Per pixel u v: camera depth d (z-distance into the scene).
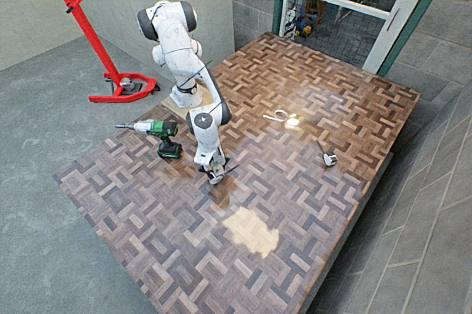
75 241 1.630
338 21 3.341
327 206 1.035
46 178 1.931
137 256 0.919
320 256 0.914
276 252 0.924
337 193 1.072
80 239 1.638
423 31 1.347
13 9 2.624
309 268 0.889
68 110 2.404
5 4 2.556
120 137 1.280
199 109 0.855
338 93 1.480
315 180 1.113
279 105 1.419
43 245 1.616
